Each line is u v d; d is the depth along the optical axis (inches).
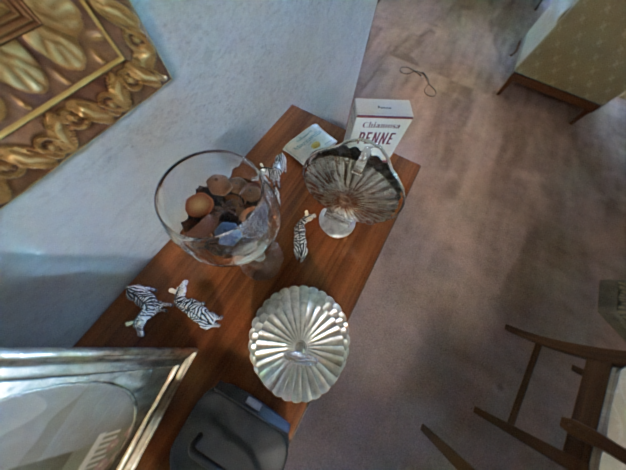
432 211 56.22
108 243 14.69
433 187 59.05
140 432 13.58
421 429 38.82
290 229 20.56
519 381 42.91
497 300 48.62
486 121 69.88
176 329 16.90
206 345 16.62
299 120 25.80
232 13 14.26
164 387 14.46
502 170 62.69
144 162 14.07
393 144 19.29
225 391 13.72
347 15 28.27
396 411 39.93
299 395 11.04
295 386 11.26
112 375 11.63
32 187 9.97
